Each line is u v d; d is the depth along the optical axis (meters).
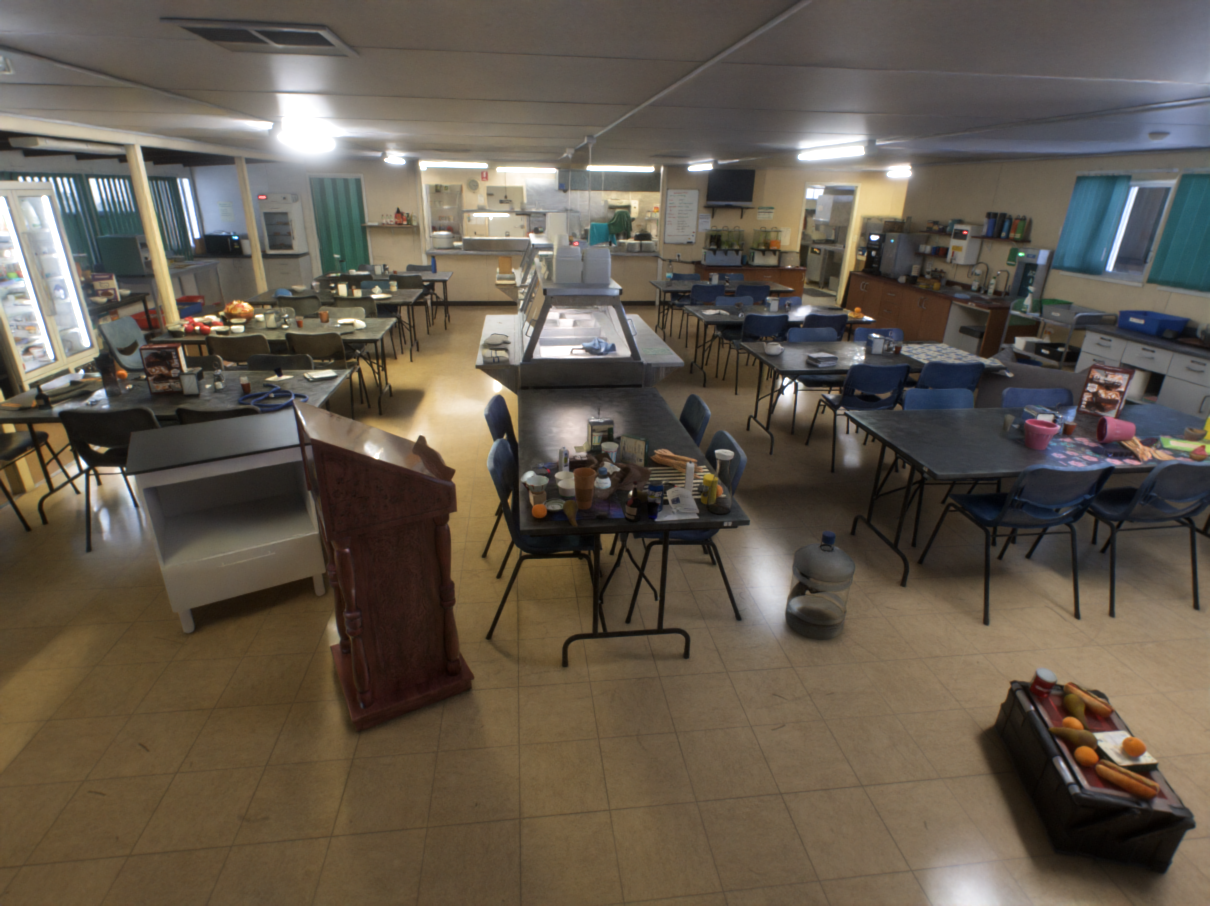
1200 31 1.602
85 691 2.574
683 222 10.980
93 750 2.308
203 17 1.651
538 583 3.335
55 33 1.861
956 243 7.658
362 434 2.301
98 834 2.012
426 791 2.176
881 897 1.875
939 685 2.692
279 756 2.299
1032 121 3.497
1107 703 2.228
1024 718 2.275
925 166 8.486
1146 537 3.905
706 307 7.022
